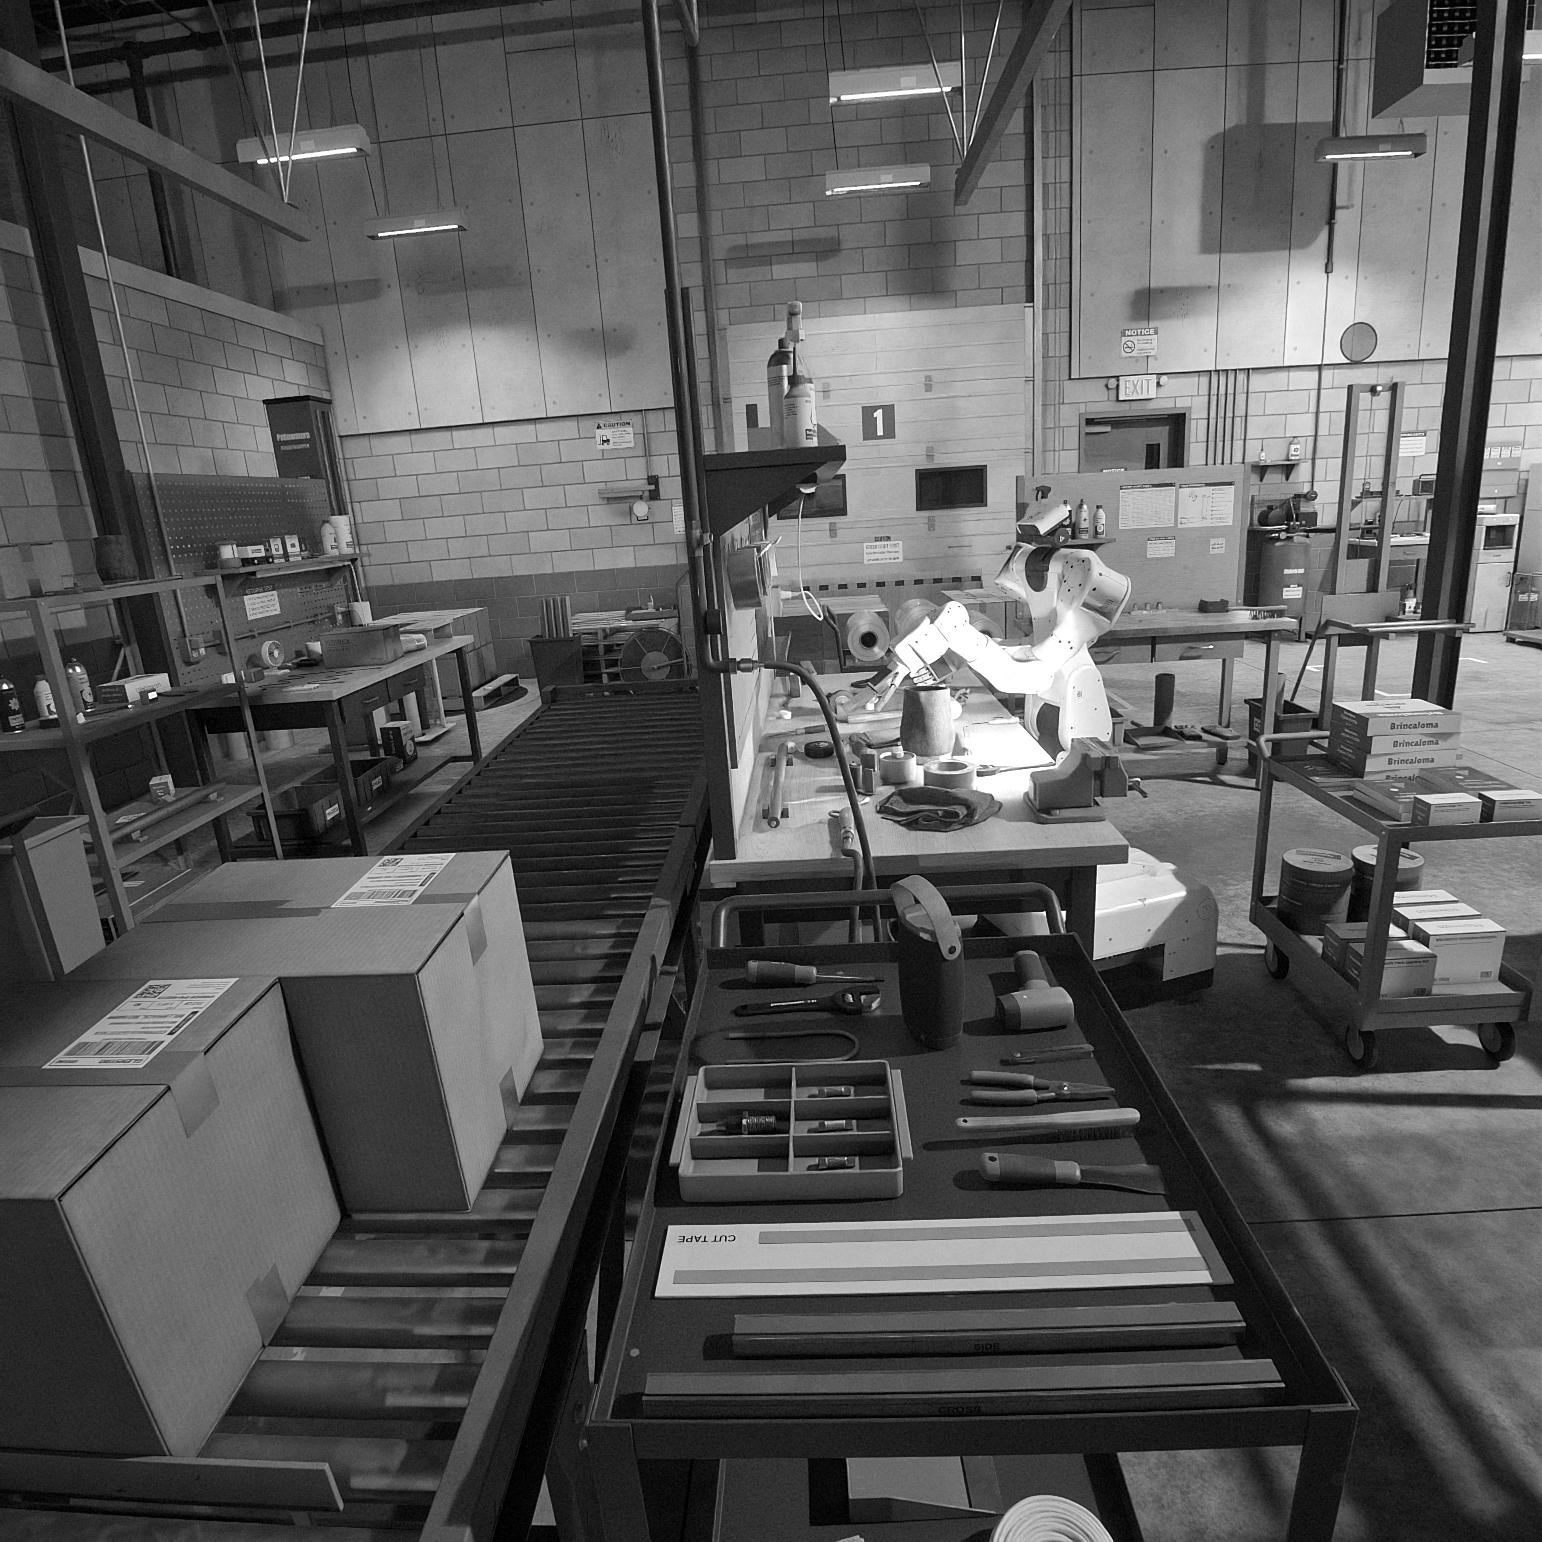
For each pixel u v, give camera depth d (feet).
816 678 10.807
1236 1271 2.585
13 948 8.494
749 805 6.396
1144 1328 2.359
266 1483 2.408
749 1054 3.827
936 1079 3.574
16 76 6.038
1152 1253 2.659
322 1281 3.236
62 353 16.214
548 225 26.128
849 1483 3.929
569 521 28.591
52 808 16.823
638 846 6.769
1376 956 7.222
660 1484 4.755
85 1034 2.810
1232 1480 4.544
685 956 6.471
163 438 20.258
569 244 26.249
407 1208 3.413
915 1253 2.730
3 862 8.199
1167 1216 2.791
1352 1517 4.308
